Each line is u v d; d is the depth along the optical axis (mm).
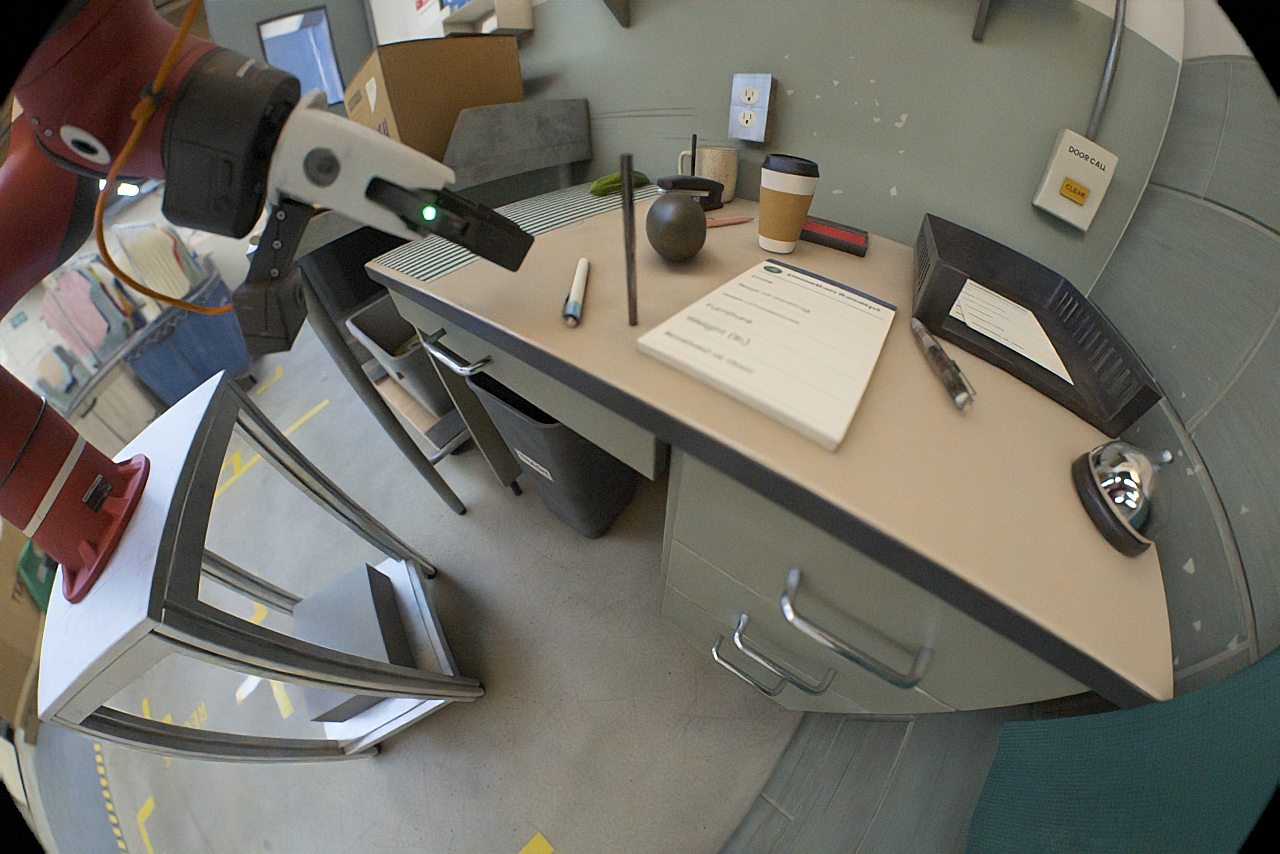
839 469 160
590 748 598
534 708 651
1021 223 300
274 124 88
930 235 279
